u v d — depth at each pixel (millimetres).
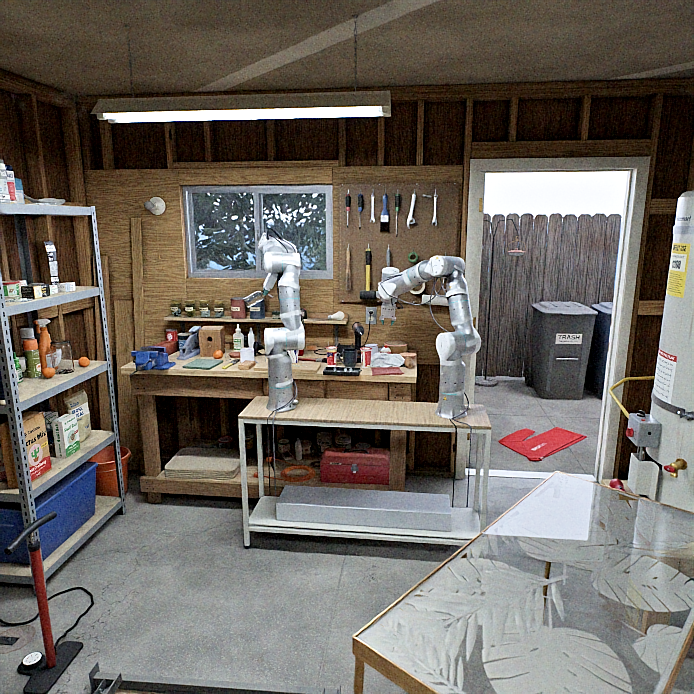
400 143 3406
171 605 2522
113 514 3306
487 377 6195
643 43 2474
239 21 2194
